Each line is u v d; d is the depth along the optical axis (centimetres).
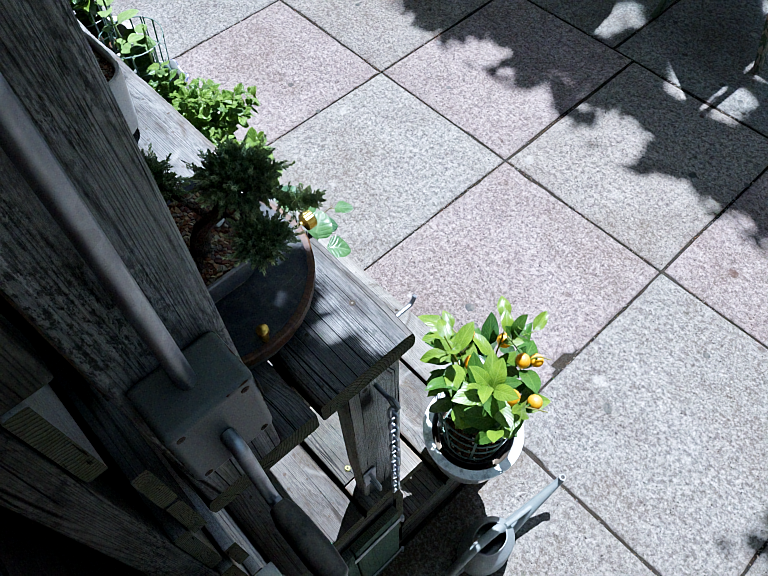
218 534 77.3
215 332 45.7
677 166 232.6
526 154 237.6
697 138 239.4
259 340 68.8
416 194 229.1
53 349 56.9
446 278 210.5
